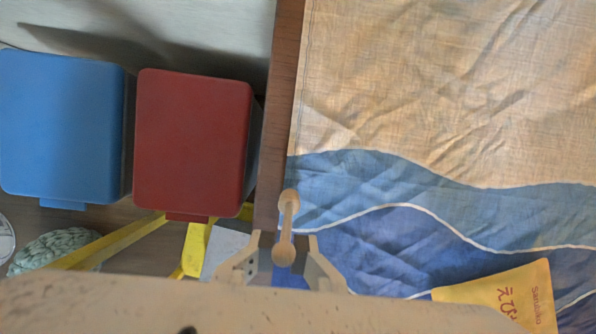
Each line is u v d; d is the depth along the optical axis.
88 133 0.483
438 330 0.074
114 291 0.070
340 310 0.075
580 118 0.209
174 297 0.071
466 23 0.195
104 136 0.485
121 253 1.079
